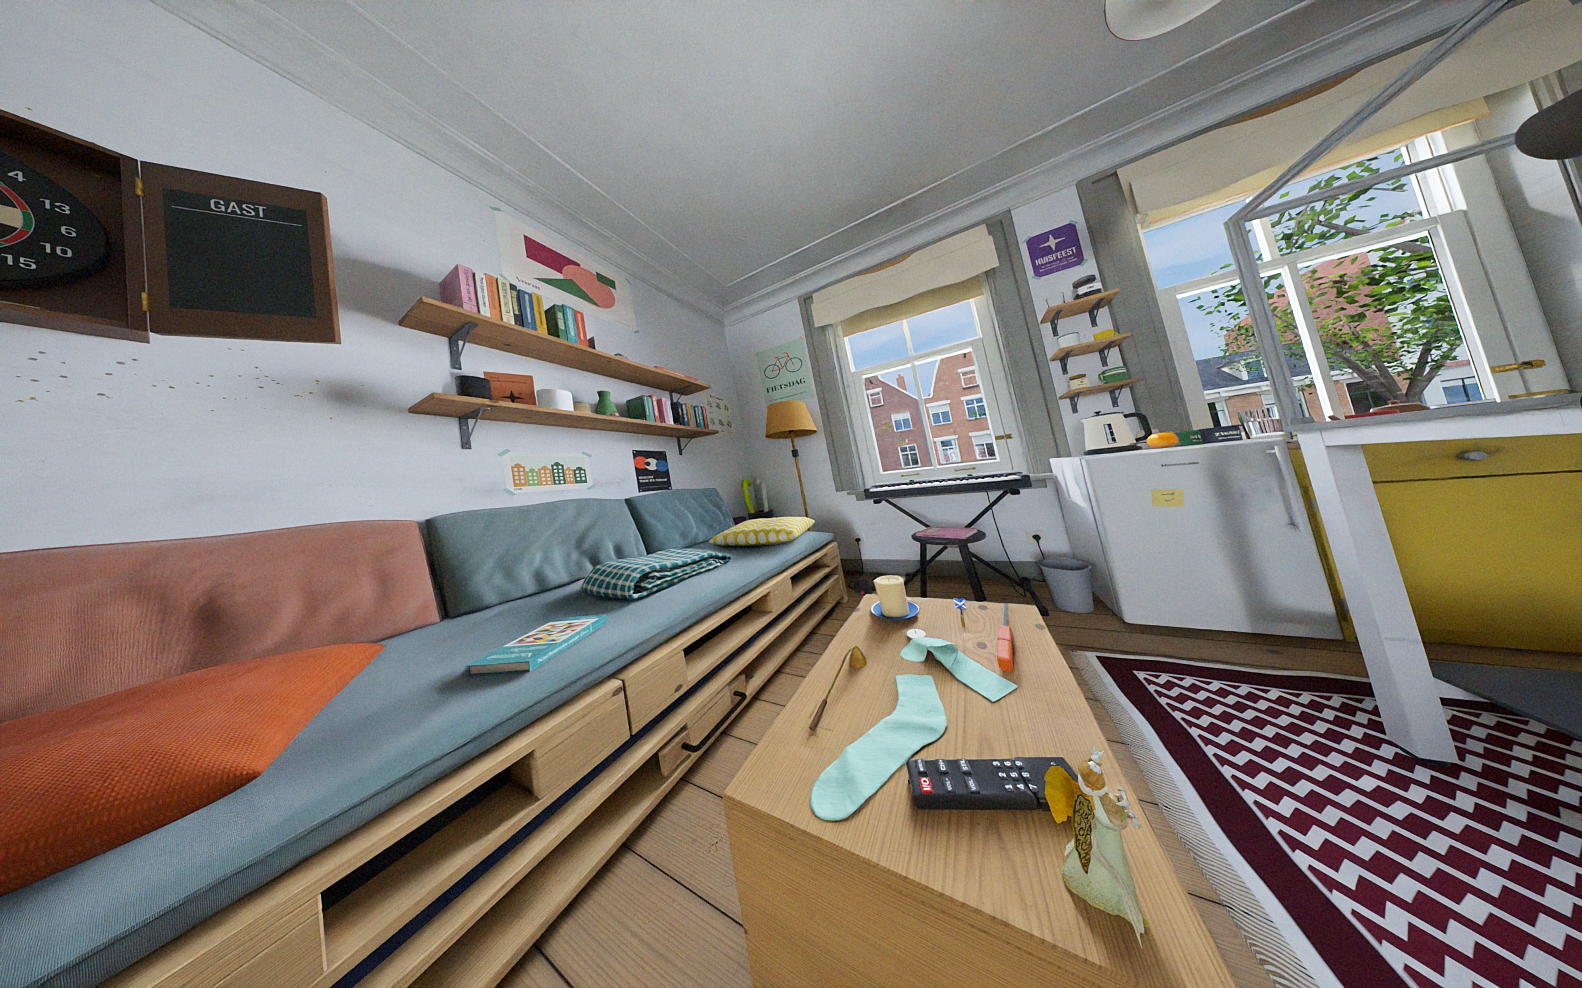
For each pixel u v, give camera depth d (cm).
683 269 195.2
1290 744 64.7
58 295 60.7
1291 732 67.2
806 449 226.6
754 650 98.0
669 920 48.8
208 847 30.9
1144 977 20.7
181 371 69.7
